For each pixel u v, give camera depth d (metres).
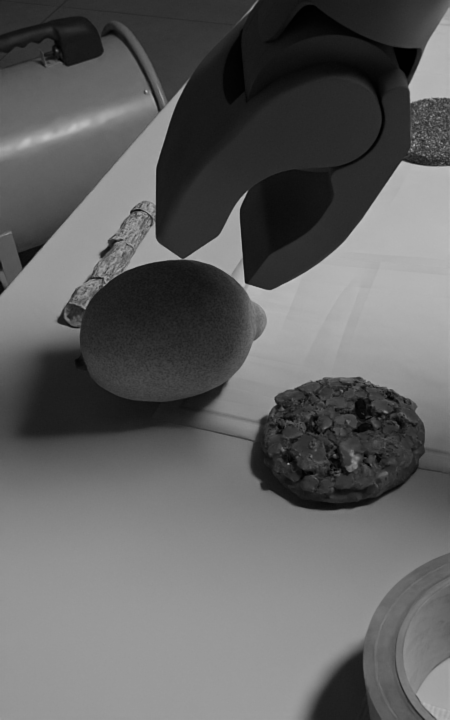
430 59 0.833
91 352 0.558
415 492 0.533
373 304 0.635
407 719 0.395
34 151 1.832
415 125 0.755
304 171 0.517
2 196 1.833
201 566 0.514
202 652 0.481
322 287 0.651
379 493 0.526
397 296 0.638
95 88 1.866
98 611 0.502
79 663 0.483
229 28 2.776
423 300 0.634
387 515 0.525
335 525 0.524
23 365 0.629
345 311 0.633
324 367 0.602
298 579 0.503
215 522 0.532
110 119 1.865
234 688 0.466
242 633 0.486
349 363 0.602
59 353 0.633
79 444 0.579
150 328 0.545
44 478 0.564
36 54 2.779
